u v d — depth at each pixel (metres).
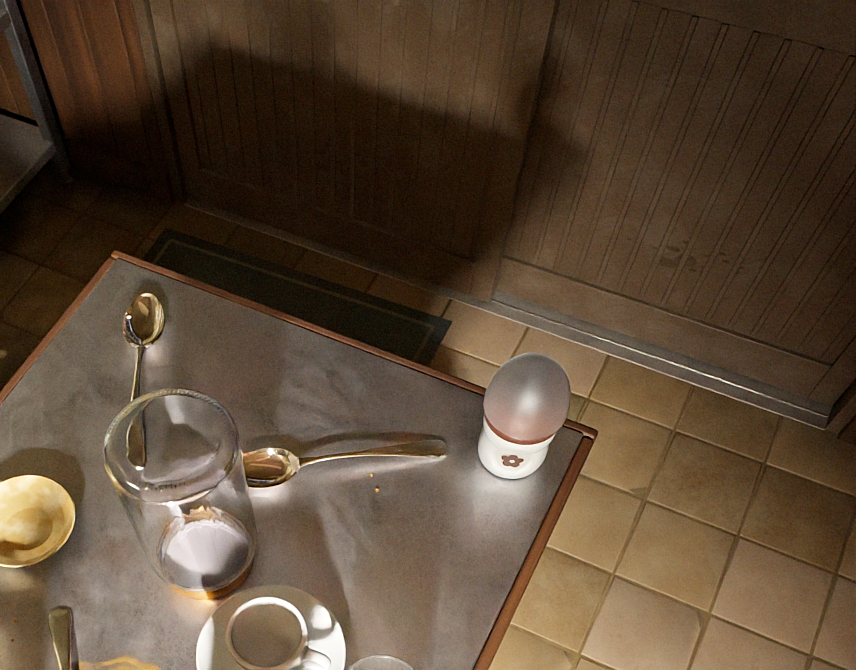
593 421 1.889
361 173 1.904
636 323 1.929
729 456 1.835
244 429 0.808
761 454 1.834
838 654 1.642
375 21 1.591
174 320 0.868
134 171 2.192
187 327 0.863
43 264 2.166
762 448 1.840
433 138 1.741
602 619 1.694
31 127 2.172
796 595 1.696
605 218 1.756
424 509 0.763
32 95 2.036
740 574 1.720
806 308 1.710
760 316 1.775
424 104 1.687
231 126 1.969
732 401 1.893
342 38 1.652
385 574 0.738
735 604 1.694
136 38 1.850
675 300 1.842
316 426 0.805
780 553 1.738
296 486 0.779
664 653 1.659
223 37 1.778
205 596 0.726
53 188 2.277
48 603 0.742
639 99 1.525
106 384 0.838
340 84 1.739
